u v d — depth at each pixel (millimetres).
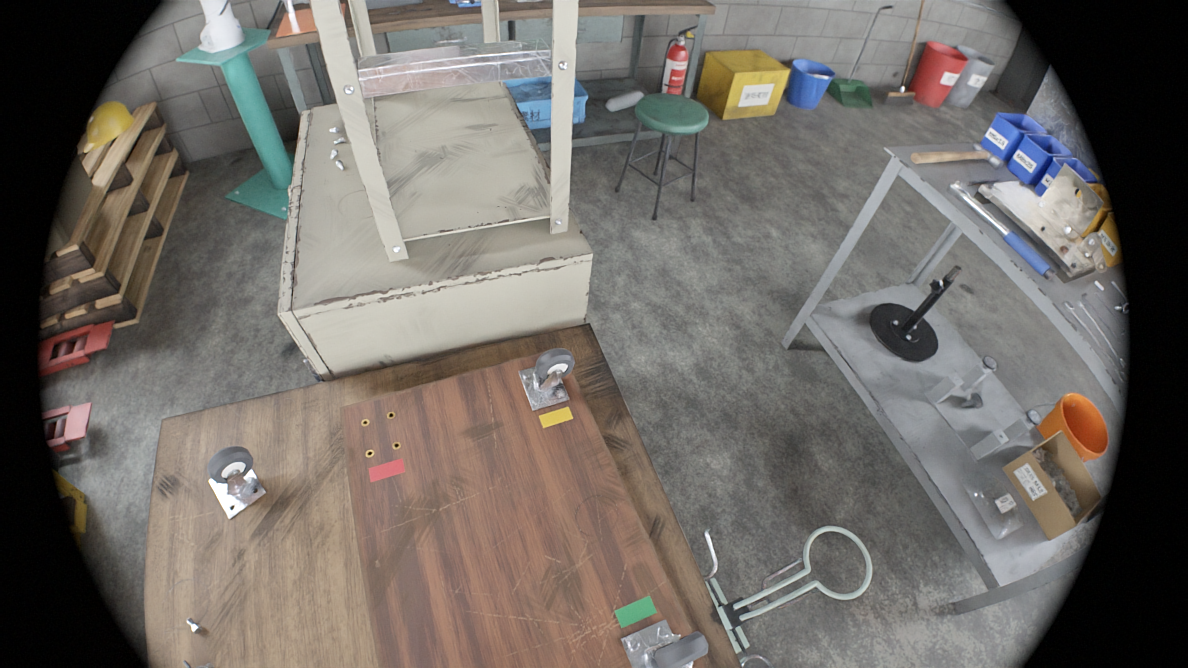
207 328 1725
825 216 2394
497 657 448
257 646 447
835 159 2772
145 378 1568
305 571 501
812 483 1498
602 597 490
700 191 2447
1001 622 1225
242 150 2494
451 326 675
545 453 586
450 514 533
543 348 712
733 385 1715
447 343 701
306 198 690
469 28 1775
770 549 1364
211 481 549
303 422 612
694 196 2380
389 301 600
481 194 664
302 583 492
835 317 1671
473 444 587
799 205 2435
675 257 2120
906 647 1197
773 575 1063
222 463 501
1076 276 907
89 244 1540
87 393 1504
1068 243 941
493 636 460
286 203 2190
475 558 506
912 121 3259
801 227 2319
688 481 1482
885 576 1321
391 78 443
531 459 580
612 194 2381
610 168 2525
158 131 2045
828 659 1181
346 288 583
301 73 2308
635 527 537
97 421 1443
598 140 2384
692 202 2382
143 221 1844
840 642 1208
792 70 3078
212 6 1541
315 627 467
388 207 552
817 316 1668
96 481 1313
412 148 730
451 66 454
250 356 1661
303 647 453
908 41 3312
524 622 470
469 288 628
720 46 2959
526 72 483
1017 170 1173
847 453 1570
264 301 1824
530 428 605
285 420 612
